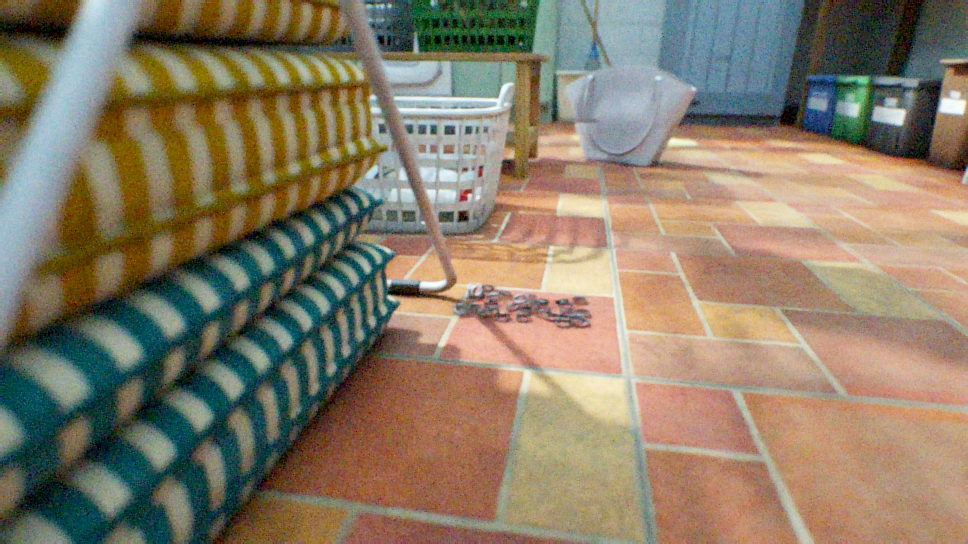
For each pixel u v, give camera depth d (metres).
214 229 0.342
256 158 0.372
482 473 0.446
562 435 0.492
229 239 0.369
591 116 1.872
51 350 0.251
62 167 0.188
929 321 0.720
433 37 1.543
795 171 1.753
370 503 0.415
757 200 1.367
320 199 0.487
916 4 2.670
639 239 1.052
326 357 0.503
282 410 0.430
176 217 0.305
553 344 0.653
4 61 0.215
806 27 3.273
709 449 0.477
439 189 1.031
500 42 1.641
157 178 0.288
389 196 1.107
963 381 0.582
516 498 0.420
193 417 0.331
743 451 0.474
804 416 0.522
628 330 0.691
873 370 0.602
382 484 0.433
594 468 0.452
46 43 0.243
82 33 0.199
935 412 0.529
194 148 0.313
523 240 1.041
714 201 1.354
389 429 0.499
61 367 0.248
